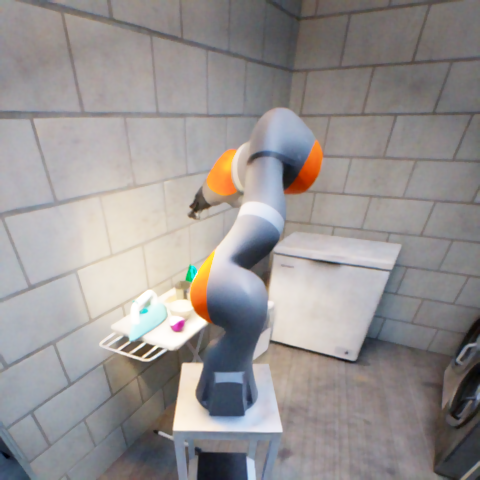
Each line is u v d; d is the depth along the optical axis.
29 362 1.252
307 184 0.884
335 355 2.788
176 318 1.396
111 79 1.132
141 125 1.308
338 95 2.178
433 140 2.092
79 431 1.641
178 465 1.184
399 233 2.484
